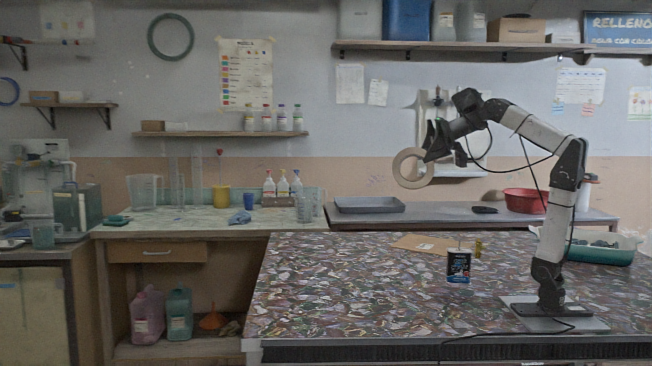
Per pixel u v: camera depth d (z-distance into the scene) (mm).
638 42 2665
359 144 2700
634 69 2742
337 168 2714
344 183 2731
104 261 2158
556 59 2700
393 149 2719
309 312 1250
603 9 2672
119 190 2647
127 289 2744
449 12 2402
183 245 2191
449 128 1283
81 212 2246
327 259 1680
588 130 2782
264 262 1644
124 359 2242
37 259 1995
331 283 1454
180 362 2263
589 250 1631
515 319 1216
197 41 2547
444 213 2457
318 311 1256
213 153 2651
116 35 2513
